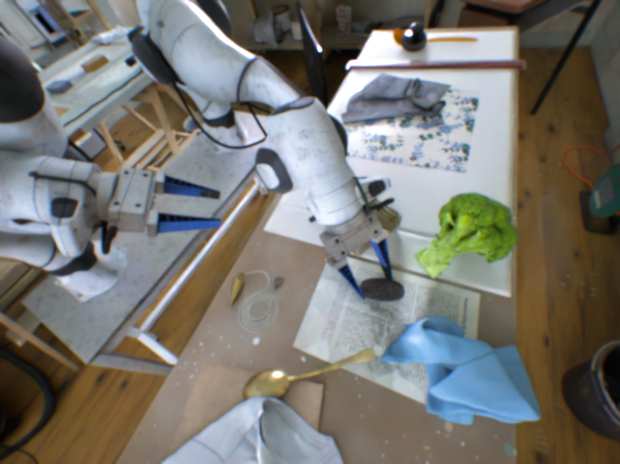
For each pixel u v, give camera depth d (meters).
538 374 0.987
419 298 0.496
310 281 0.553
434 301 0.489
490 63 0.869
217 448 0.408
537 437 0.893
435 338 0.423
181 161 1.083
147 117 2.648
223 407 0.446
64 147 0.387
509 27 1.003
